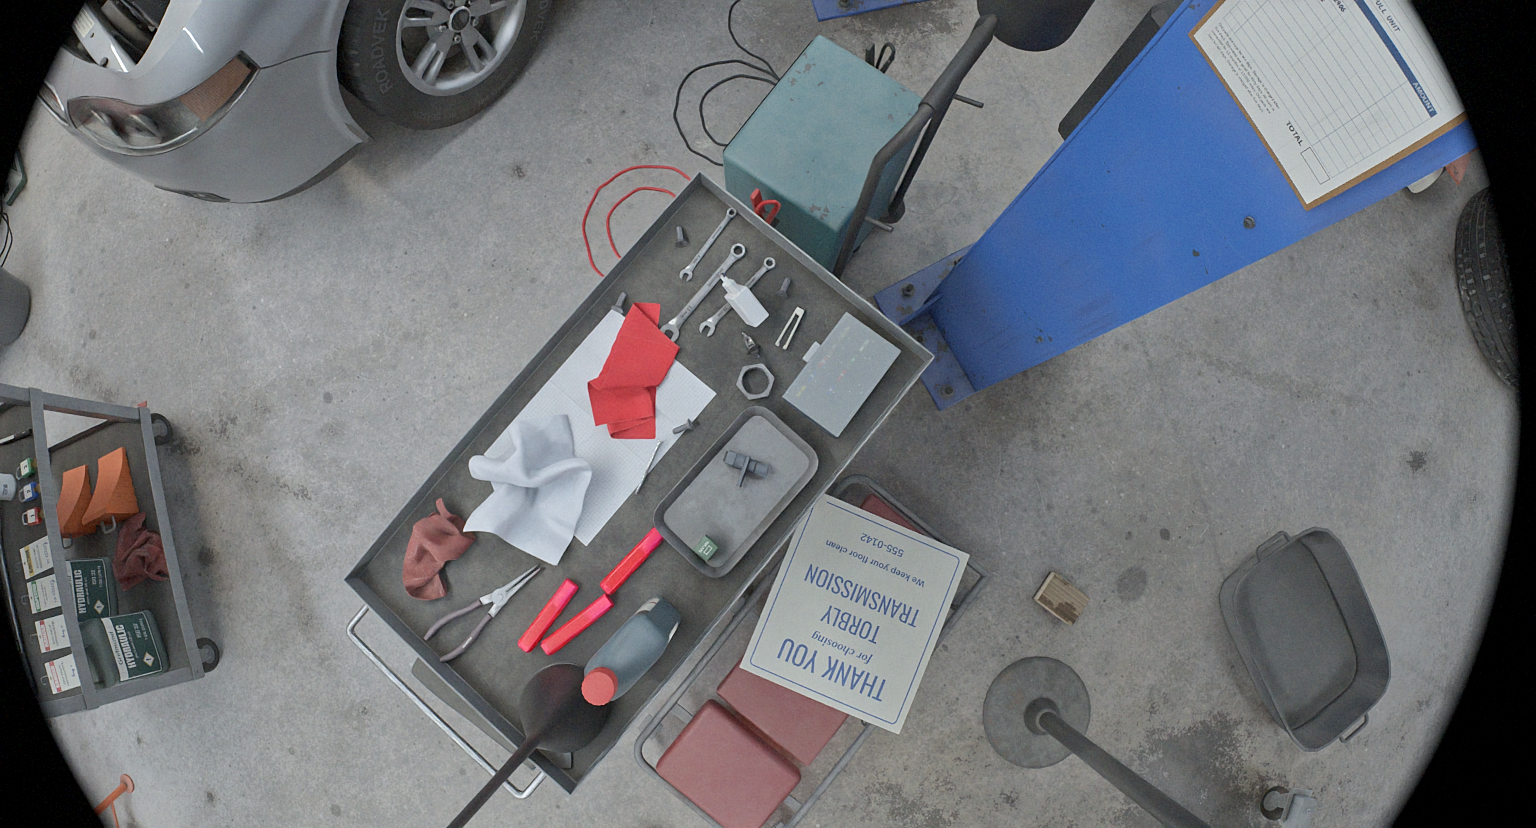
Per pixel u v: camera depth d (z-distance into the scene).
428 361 1.864
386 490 1.814
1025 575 1.764
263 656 1.752
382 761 1.711
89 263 1.928
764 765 1.584
